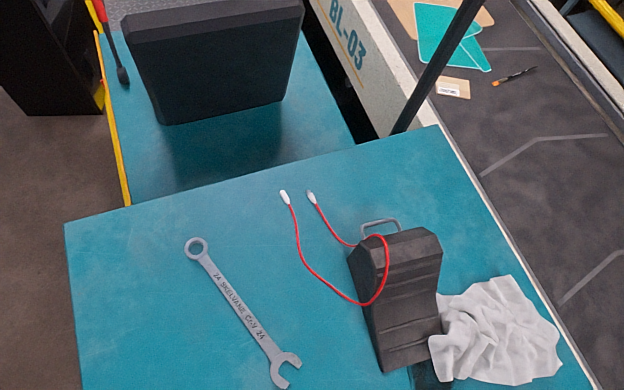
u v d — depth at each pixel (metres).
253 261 0.682
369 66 1.381
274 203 0.735
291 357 0.613
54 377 1.627
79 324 0.607
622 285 1.069
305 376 0.612
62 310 1.741
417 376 0.631
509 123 1.278
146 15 0.859
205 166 1.314
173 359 0.601
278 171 0.766
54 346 1.676
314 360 0.624
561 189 1.186
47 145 2.083
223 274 0.666
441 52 0.756
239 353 0.615
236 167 1.326
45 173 2.013
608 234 1.136
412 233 0.616
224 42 0.951
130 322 0.617
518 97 1.334
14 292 1.751
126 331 0.610
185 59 0.963
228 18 0.897
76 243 0.661
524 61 1.417
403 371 0.632
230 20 0.901
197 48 0.939
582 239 1.118
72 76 1.914
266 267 0.680
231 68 1.066
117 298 0.630
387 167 0.800
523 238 1.097
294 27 0.987
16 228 1.875
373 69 1.360
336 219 0.736
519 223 1.117
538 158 1.229
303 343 0.633
